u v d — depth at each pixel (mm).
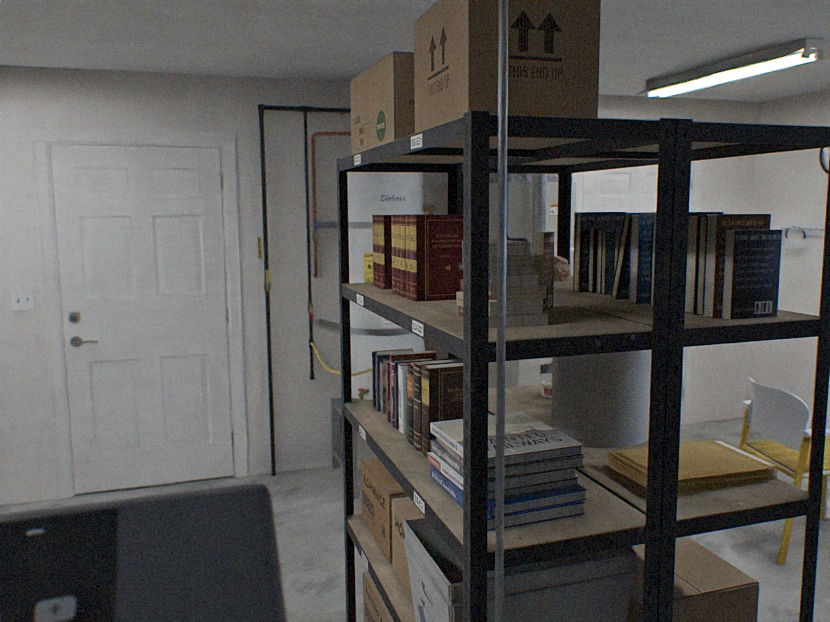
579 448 1612
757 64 3718
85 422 4137
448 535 1540
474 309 1356
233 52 3540
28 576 805
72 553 832
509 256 1539
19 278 3942
